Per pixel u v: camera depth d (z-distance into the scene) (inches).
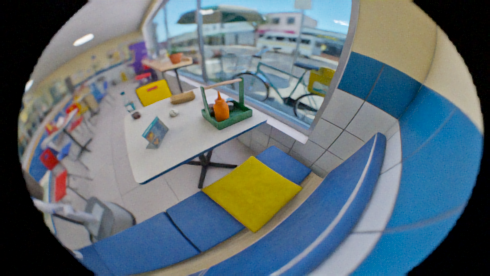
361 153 14.63
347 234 5.26
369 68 11.95
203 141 21.69
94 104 86.52
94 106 87.75
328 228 6.12
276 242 9.90
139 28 98.39
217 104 20.84
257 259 7.50
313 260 4.09
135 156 18.25
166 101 32.60
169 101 32.52
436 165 2.57
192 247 15.33
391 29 4.93
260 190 24.25
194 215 20.91
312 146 30.13
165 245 14.34
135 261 8.08
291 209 24.35
